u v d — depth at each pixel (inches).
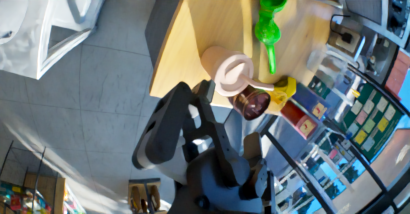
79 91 37.26
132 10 31.39
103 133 51.06
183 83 3.90
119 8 29.38
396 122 27.52
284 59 15.78
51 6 6.42
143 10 32.73
